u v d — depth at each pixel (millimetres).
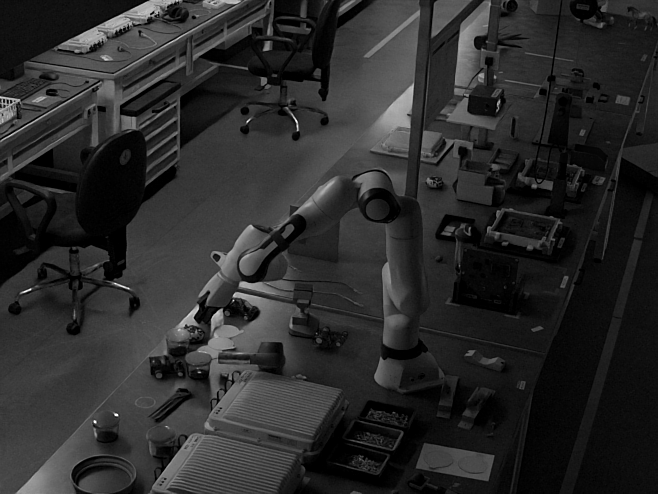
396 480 3304
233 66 8776
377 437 3484
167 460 3333
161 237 6527
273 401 3457
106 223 5386
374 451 3368
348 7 10544
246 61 9454
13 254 6255
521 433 4040
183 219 6748
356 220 4842
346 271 4434
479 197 5033
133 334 5583
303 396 3496
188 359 3702
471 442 3485
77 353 5402
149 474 3270
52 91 6083
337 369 3818
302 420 3377
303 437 3325
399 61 9653
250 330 4012
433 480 3311
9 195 5405
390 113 6017
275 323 4063
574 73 5938
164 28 7224
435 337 4029
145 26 7249
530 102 6296
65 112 6017
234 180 7284
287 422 3364
